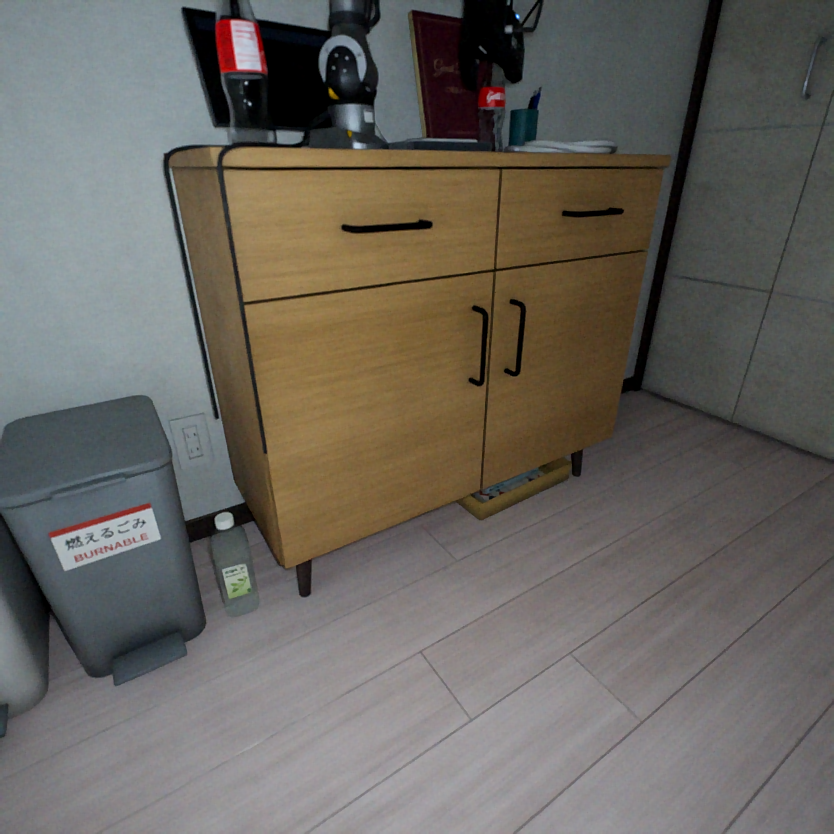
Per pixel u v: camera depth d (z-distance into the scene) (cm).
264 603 99.5
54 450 76.7
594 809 67.6
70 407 92.7
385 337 82.4
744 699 81.5
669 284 173.5
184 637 90.4
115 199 84.8
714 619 95.9
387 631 93.5
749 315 154.5
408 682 84.3
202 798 68.8
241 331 71.7
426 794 69.2
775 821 66.3
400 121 106.4
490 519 123.2
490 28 76.3
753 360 156.6
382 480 93.9
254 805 68.1
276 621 95.6
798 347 145.5
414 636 92.5
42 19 72.4
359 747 74.8
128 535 76.9
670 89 146.1
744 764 72.7
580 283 103.4
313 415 80.5
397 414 89.9
